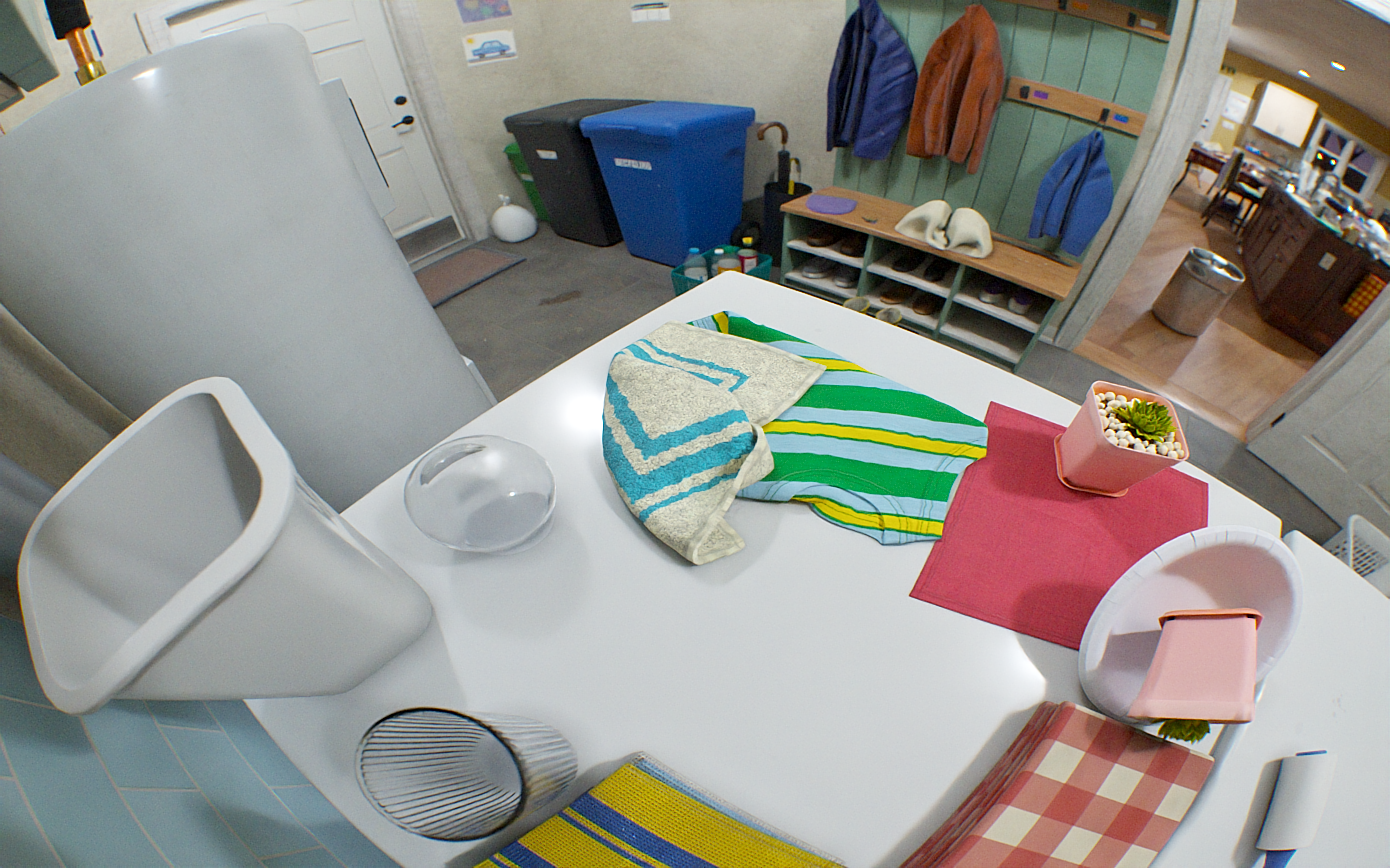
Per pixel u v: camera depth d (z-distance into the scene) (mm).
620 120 1558
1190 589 260
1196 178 4287
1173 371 1757
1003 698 275
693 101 1858
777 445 406
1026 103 1110
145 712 229
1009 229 1586
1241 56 2353
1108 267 1437
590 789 249
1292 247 1647
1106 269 1448
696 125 1525
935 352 483
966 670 292
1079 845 168
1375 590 248
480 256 2474
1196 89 687
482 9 1471
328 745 265
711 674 305
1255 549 220
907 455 398
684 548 341
